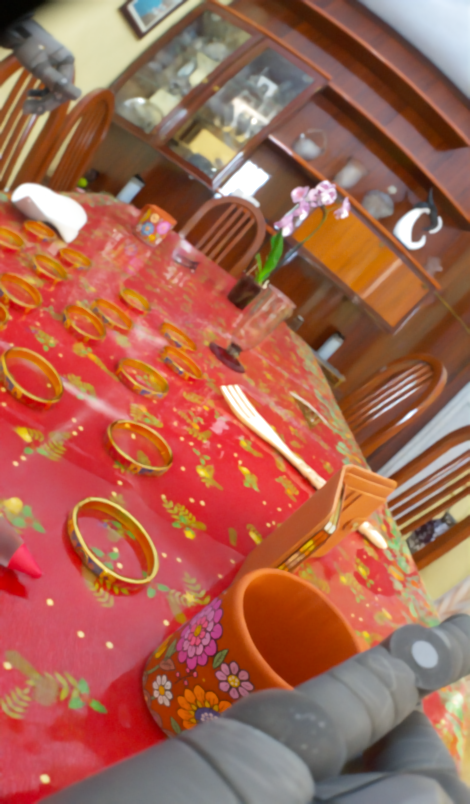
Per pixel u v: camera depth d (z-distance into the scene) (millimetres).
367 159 2396
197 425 479
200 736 51
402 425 1299
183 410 482
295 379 997
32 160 662
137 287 690
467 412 3124
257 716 57
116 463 327
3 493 220
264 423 611
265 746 50
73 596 208
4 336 323
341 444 847
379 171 2442
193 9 1541
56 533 232
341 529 417
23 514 222
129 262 771
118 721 166
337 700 64
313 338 2946
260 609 226
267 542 336
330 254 2368
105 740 152
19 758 114
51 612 189
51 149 778
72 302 472
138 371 471
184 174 2319
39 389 316
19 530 211
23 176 674
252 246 1827
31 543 212
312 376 1175
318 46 1965
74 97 319
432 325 2997
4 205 524
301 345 1443
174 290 848
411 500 1055
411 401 3268
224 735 51
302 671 219
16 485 232
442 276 2829
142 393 433
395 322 2608
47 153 781
